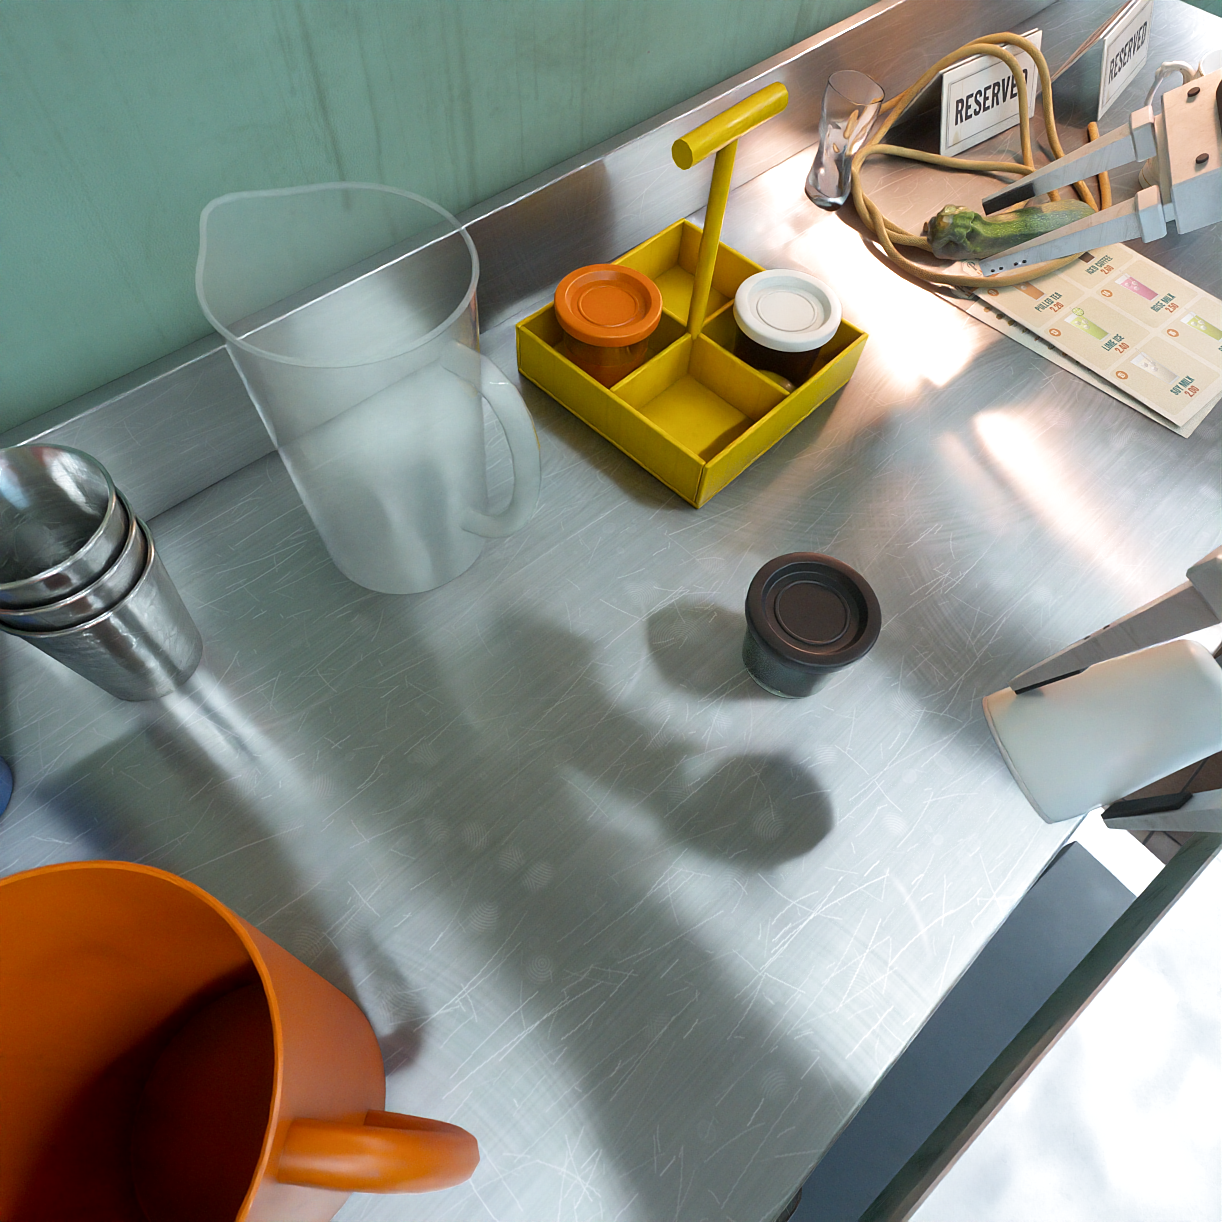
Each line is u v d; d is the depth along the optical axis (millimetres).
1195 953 411
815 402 577
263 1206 204
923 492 556
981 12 808
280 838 421
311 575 500
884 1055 385
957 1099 951
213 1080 365
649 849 427
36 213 379
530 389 586
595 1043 382
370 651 476
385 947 398
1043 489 563
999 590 519
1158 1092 380
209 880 409
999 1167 362
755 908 415
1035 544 539
